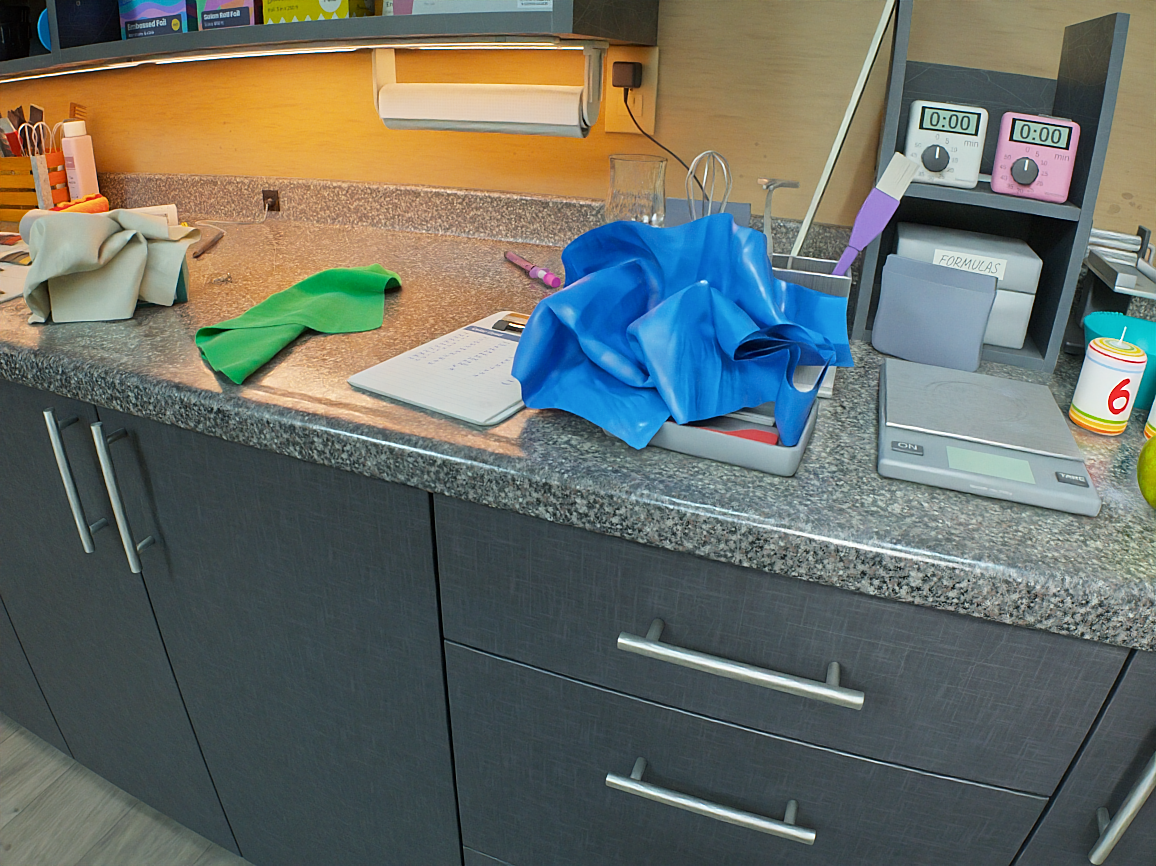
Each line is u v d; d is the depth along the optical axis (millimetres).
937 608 428
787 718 539
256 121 1202
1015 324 700
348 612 675
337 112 1140
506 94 872
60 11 897
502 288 877
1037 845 503
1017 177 632
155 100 1262
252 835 979
